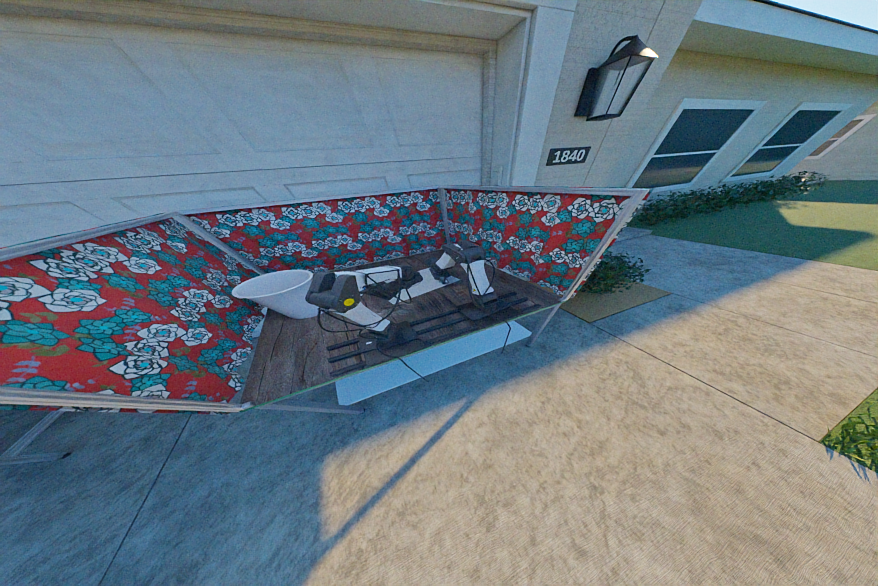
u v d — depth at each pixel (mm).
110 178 779
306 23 642
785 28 1957
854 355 1220
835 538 662
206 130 767
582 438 949
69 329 400
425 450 950
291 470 919
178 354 549
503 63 844
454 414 1082
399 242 1409
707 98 2716
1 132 631
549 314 1003
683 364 1245
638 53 761
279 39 670
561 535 706
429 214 1335
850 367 1157
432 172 1171
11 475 977
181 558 719
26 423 1204
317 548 718
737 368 1199
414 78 848
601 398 1102
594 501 771
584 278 783
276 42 672
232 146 822
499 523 740
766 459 841
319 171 985
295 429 1071
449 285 1084
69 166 725
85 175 752
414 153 1064
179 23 581
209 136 781
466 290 1027
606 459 876
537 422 1021
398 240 1394
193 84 681
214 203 944
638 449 899
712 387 1120
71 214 817
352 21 659
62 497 891
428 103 926
